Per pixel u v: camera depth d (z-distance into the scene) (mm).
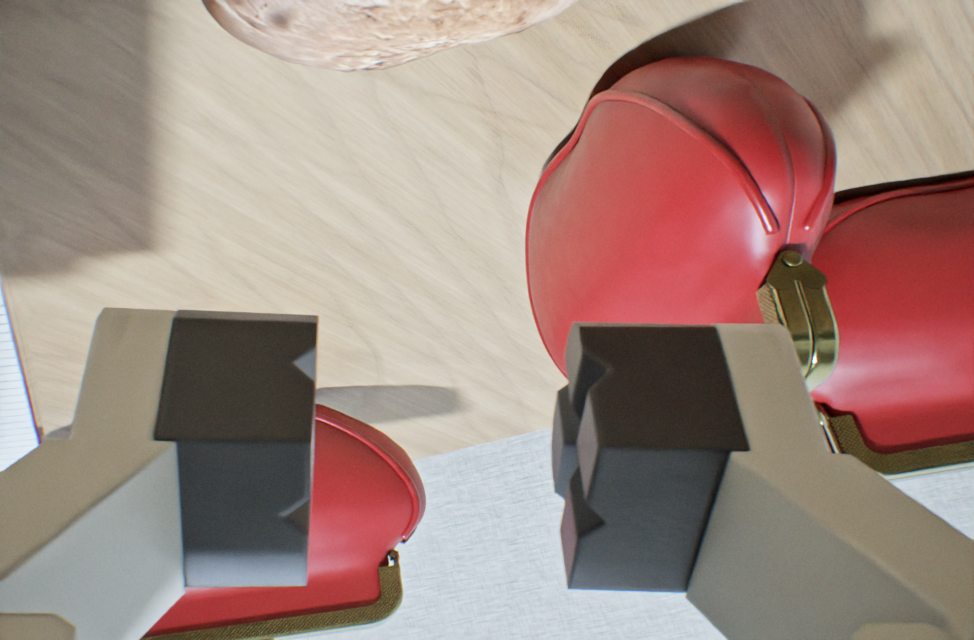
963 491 662
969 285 325
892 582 100
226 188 294
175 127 268
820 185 238
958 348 325
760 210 236
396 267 344
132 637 113
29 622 91
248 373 112
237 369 113
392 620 729
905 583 99
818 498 105
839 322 327
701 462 110
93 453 104
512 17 188
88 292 330
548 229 286
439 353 405
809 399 114
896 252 329
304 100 266
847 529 103
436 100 274
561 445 125
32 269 315
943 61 290
